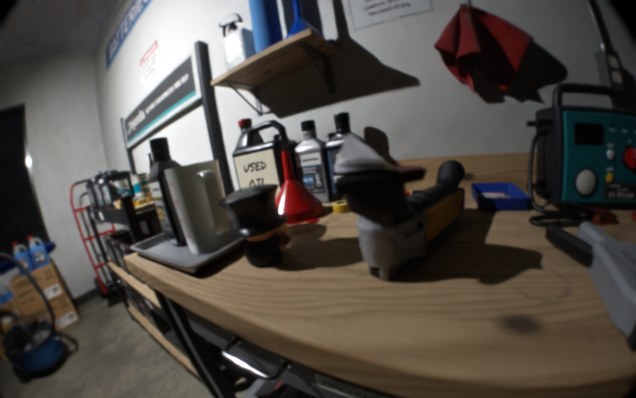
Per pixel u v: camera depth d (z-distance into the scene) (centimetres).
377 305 20.5
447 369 12.4
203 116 96.8
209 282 29.8
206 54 84.8
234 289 27.3
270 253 31.8
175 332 74.8
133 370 100.4
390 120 59.1
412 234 23.9
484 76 43.5
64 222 165.4
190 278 31.7
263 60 56.0
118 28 124.0
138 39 111.3
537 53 34.2
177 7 85.5
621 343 6.4
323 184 65.2
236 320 22.6
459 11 37.4
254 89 77.6
